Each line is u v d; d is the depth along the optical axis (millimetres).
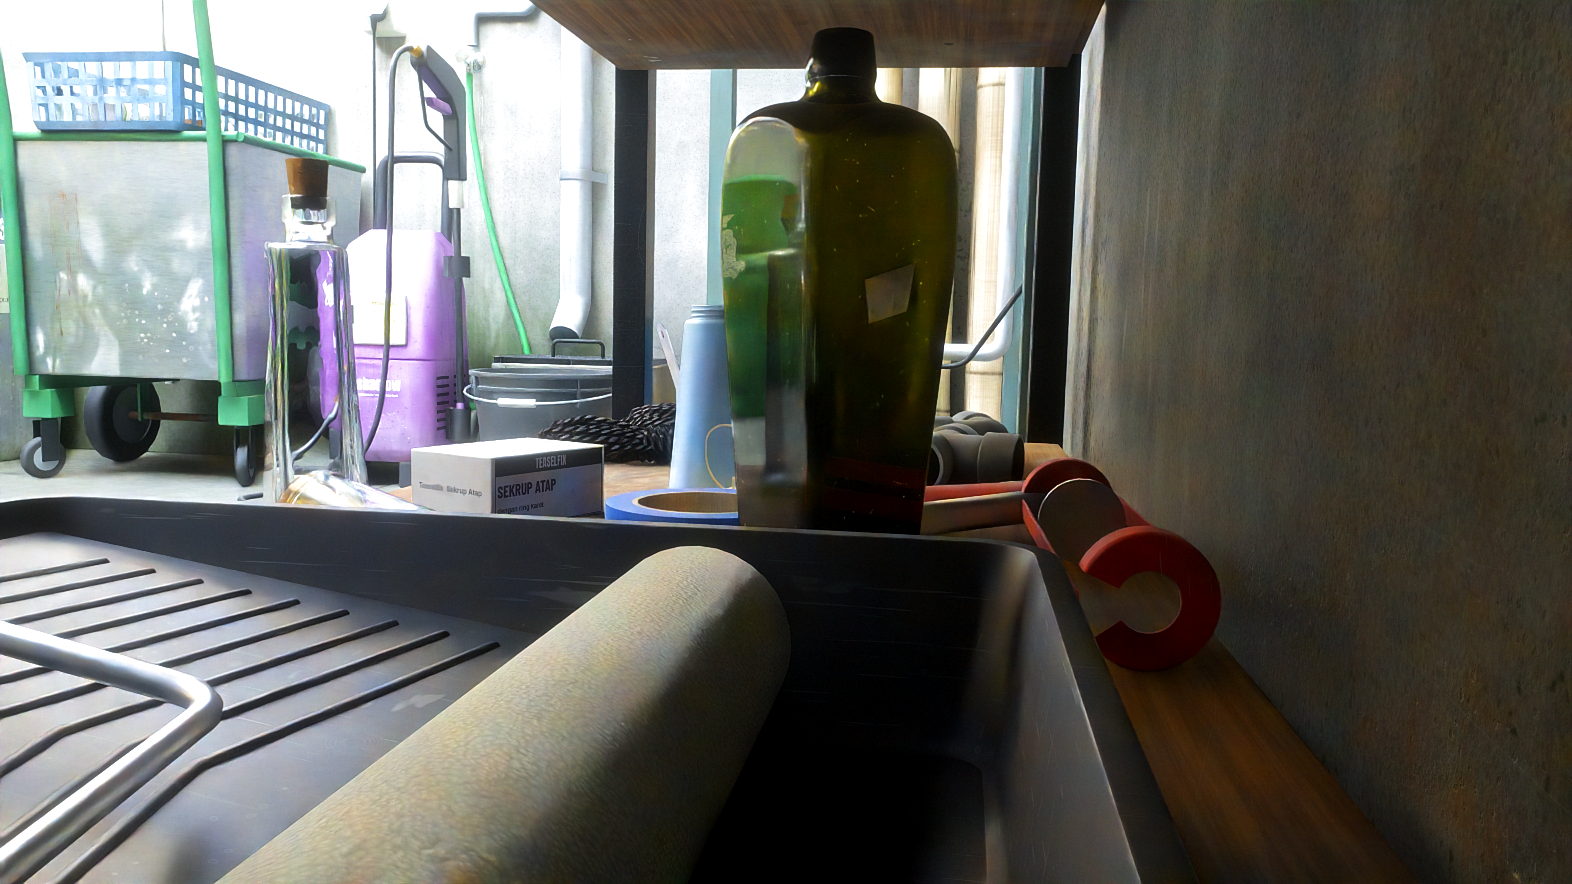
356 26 2481
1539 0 299
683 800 211
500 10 2408
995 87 2091
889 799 309
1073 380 1486
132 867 202
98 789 192
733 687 266
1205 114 718
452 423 2232
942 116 2103
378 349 2165
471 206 2483
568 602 363
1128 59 1083
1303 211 501
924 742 346
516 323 2472
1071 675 216
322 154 2292
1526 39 305
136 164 2076
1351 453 428
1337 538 440
